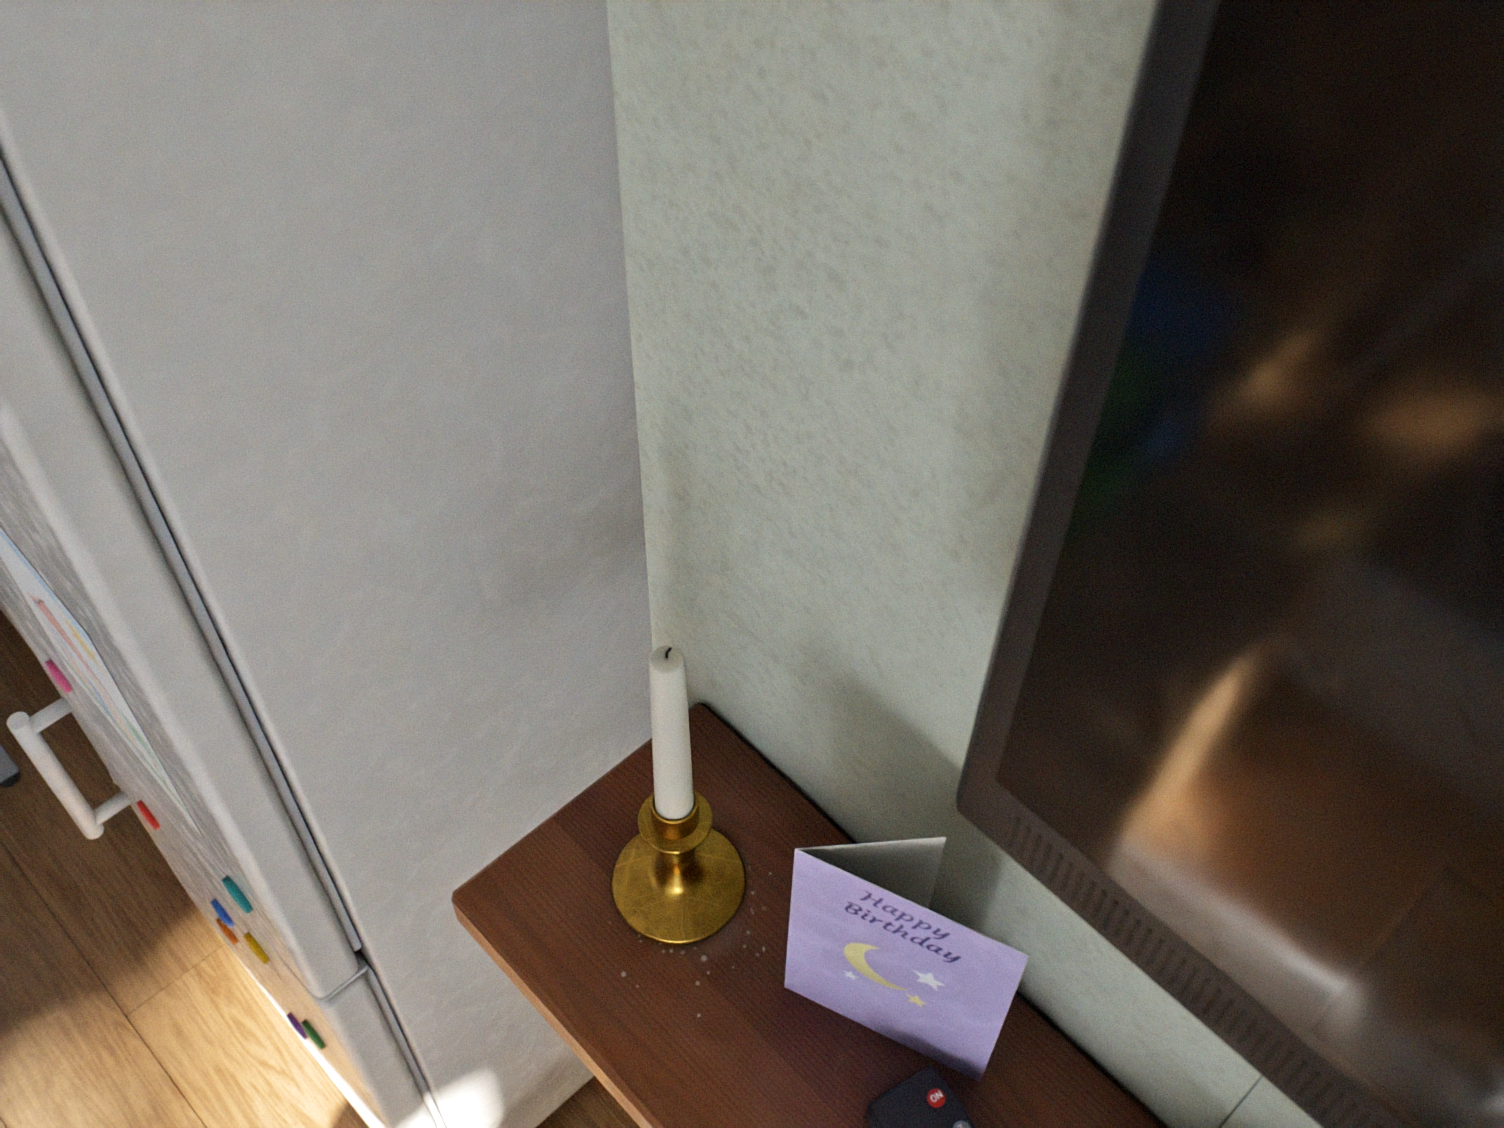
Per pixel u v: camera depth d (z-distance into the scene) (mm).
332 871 1171
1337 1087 498
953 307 569
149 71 657
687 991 862
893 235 572
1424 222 296
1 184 648
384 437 906
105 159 667
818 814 933
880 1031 847
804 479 725
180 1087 1917
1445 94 278
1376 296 314
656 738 759
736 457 765
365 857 1186
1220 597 404
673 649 716
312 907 1175
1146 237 354
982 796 570
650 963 872
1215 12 305
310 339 818
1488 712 355
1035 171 498
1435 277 301
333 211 776
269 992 1825
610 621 1235
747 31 570
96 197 676
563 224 905
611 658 1275
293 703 1001
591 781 1391
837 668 813
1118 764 486
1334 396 338
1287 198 317
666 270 713
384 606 1007
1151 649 439
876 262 589
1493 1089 433
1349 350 327
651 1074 833
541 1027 1674
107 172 672
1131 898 530
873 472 675
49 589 981
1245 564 390
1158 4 318
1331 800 417
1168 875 501
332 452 883
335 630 986
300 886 1144
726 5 570
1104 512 420
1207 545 396
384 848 1199
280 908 1144
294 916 1164
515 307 919
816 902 763
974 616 680
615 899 892
